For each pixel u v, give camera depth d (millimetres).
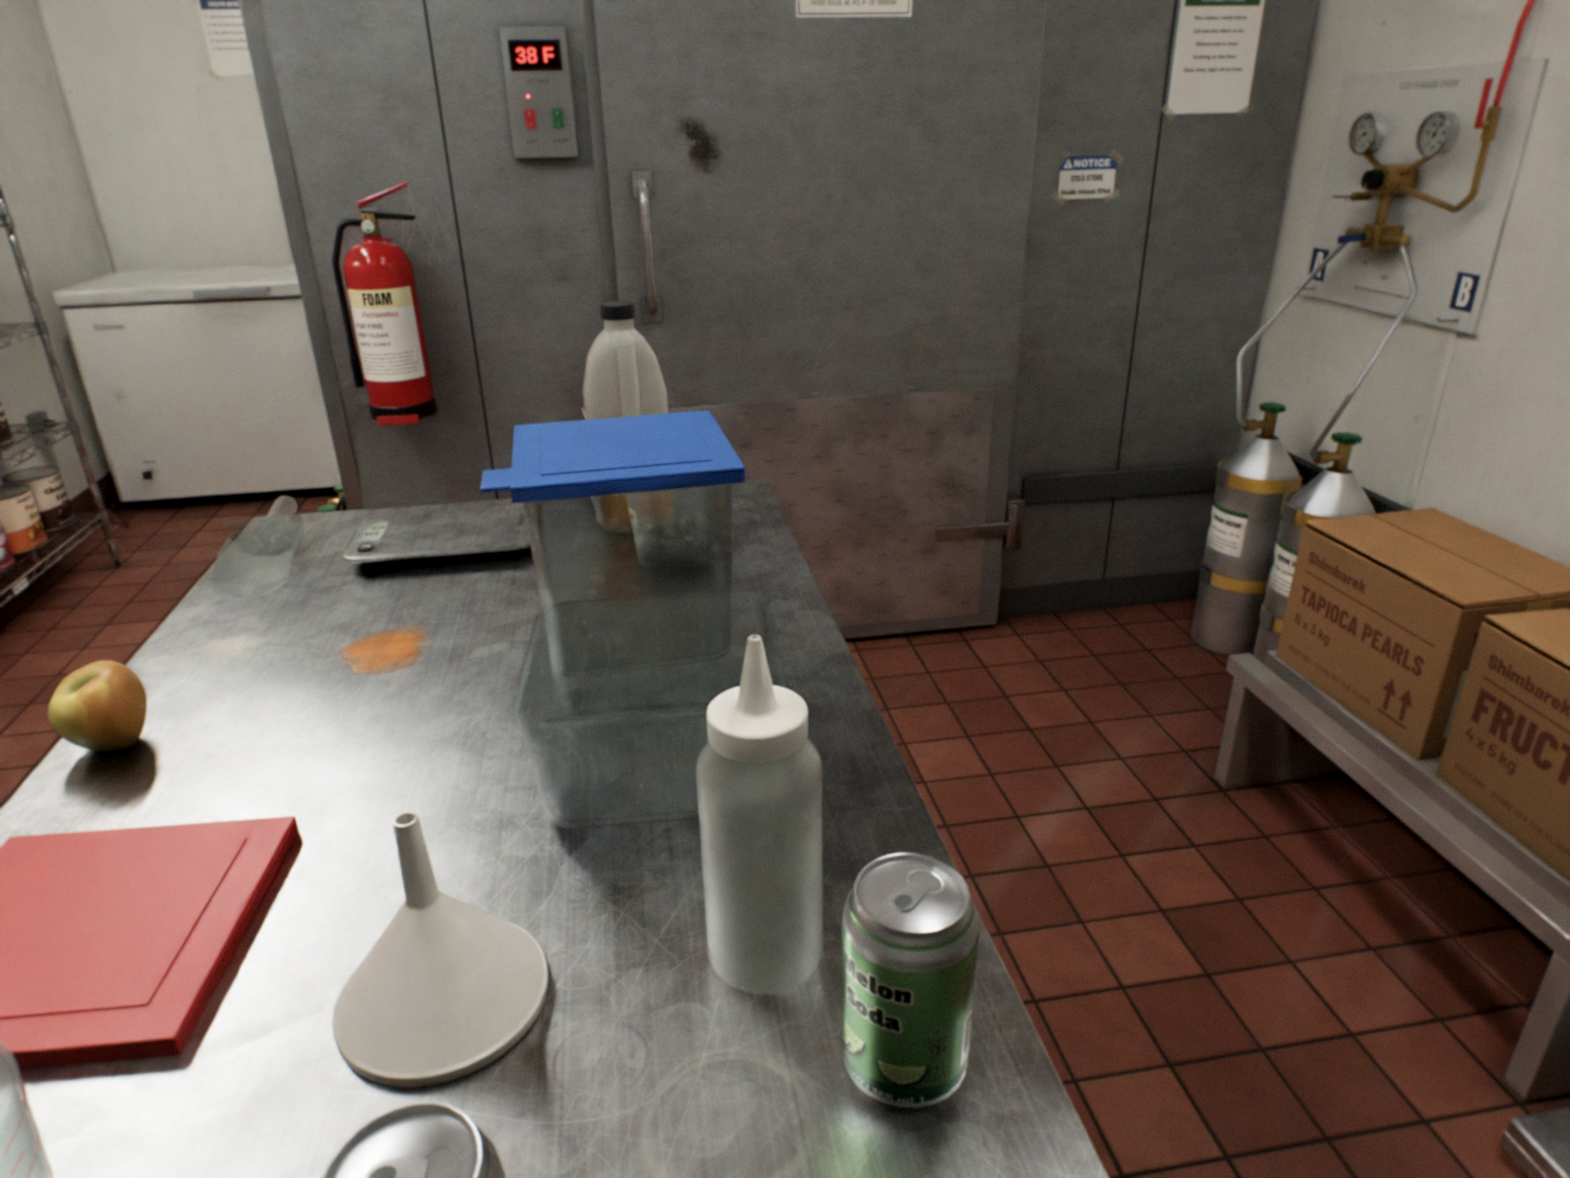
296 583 1134
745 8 2176
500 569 1158
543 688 910
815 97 2271
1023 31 2287
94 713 794
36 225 3723
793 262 2413
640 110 2223
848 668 931
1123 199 2554
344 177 2245
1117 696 2590
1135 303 2673
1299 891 1932
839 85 2269
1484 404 2088
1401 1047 1603
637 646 979
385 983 544
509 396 2502
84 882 662
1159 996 1706
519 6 2167
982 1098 520
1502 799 1620
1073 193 2526
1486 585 1731
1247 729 2168
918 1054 486
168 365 3821
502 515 1268
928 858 508
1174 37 2414
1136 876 1979
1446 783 1736
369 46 2151
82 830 737
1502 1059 1580
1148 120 2484
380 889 673
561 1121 513
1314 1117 1496
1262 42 2452
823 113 2288
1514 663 1578
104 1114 522
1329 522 2011
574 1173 487
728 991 587
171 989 579
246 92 4085
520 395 2506
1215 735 2418
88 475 3372
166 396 3865
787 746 525
